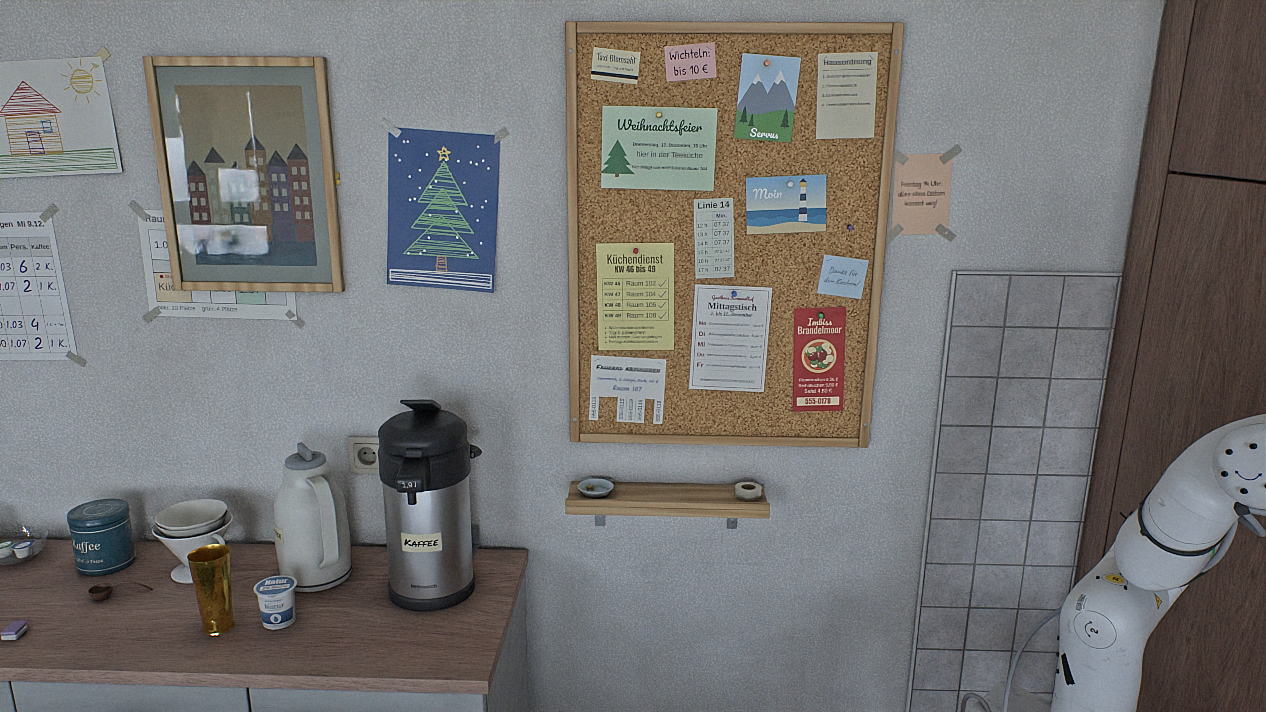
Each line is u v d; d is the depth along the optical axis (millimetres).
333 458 1841
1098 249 1670
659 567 1882
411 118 1650
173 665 1462
